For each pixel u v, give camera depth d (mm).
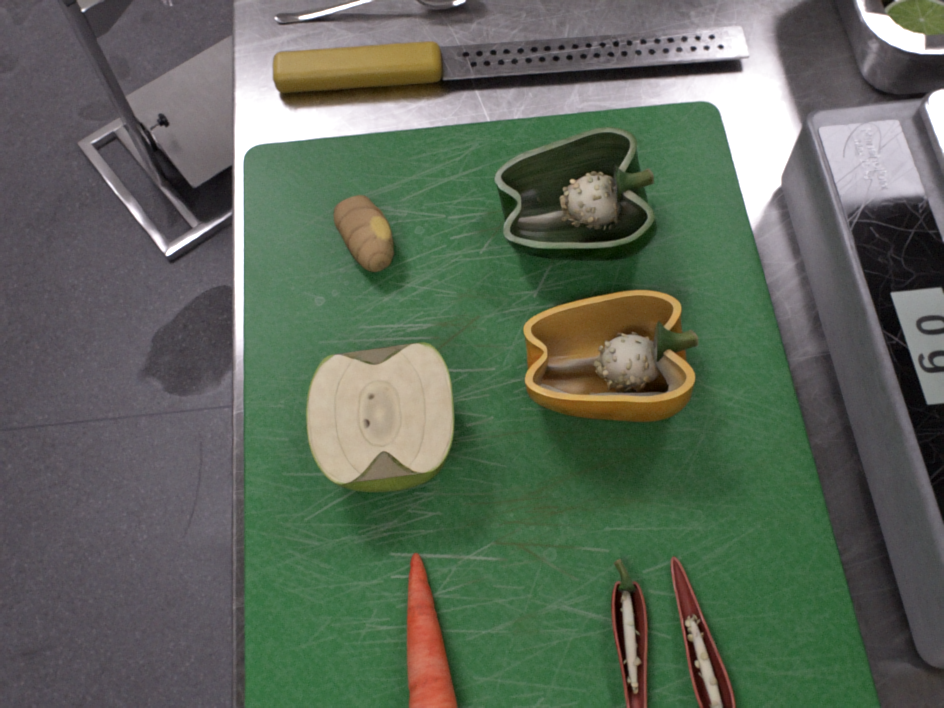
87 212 1705
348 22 680
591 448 528
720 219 588
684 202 594
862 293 506
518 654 483
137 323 1608
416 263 580
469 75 646
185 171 1627
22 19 1902
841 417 546
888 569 509
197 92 1699
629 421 534
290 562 505
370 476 488
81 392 1557
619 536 507
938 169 537
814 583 494
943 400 478
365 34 675
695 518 510
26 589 1424
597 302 537
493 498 517
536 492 518
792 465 521
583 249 542
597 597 494
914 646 492
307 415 505
